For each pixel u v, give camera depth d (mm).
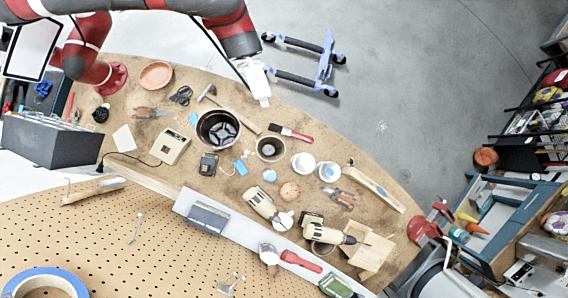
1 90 787
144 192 694
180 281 380
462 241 824
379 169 606
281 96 1203
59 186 484
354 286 605
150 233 480
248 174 797
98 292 278
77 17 263
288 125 652
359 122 1096
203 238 575
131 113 777
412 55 547
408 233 660
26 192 432
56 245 313
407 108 837
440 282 841
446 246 1118
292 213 767
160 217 575
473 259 790
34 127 515
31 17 123
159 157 792
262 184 801
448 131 731
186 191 613
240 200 860
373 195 667
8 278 216
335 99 1072
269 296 460
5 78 736
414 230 621
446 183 956
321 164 645
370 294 599
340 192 697
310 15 690
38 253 279
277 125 657
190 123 748
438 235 497
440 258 940
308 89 1103
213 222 582
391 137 1039
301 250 604
